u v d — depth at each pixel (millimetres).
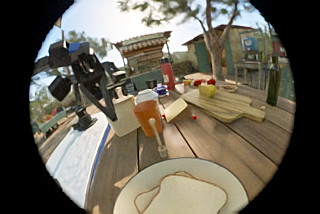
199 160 154
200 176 131
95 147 354
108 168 188
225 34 2257
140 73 4985
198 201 77
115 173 173
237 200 59
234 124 230
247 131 186
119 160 213
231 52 3170
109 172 176
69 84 145
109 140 307
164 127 320
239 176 102
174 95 605
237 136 188
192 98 446
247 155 130
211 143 203
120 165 197
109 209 85
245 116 234
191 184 104
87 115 600
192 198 83
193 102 403
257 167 95
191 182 107
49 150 1215
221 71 2670
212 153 176
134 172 174
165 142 252
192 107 401
